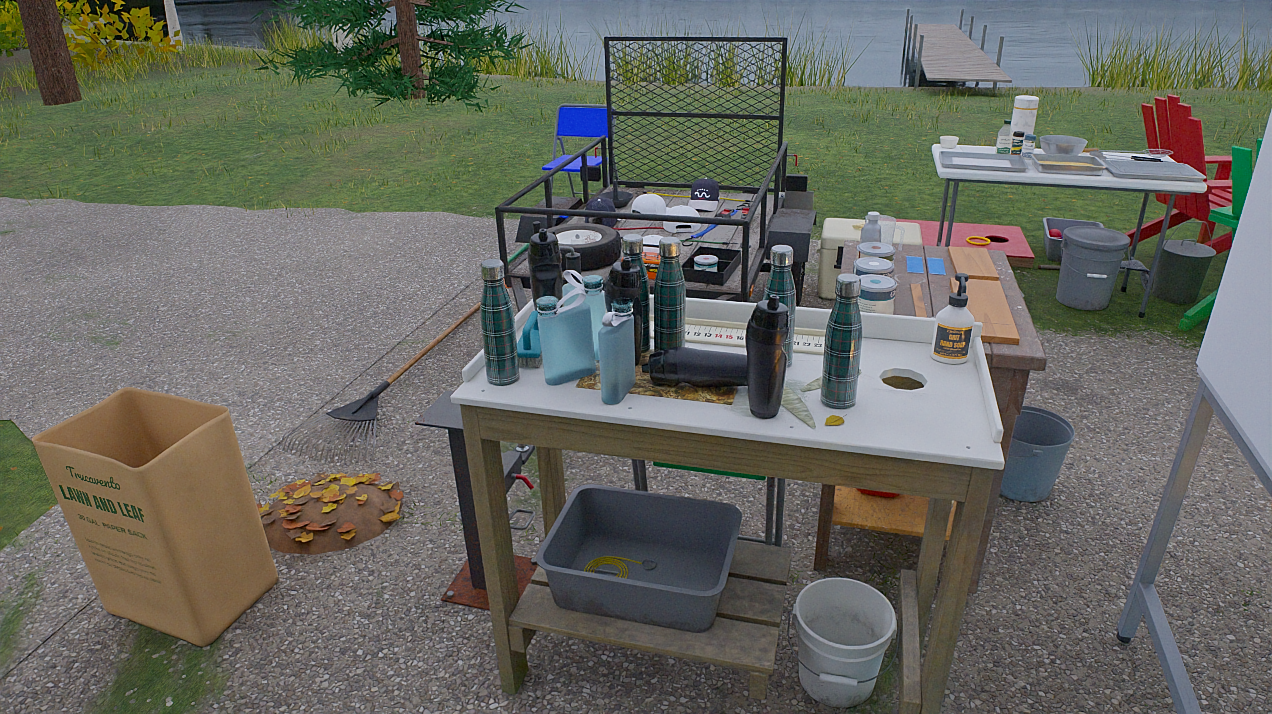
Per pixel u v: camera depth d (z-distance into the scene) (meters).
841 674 1.942
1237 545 2.499
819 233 5.389
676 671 2.133
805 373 1.720
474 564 2.379
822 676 1.940
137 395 2.336
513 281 3.566
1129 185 3.718
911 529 2.324
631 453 1.631
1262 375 1.516
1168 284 4.217
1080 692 2.023
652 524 2.185
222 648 2.226
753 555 2.155
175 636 2.257
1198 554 2.470
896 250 2.640
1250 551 2.471
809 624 2.120
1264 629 2.180
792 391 1.646
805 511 2.732
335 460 3.074
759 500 2.794
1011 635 2.207
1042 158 3.984
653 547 2.189
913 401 1.603
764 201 3.749
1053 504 2.724
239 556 2.306
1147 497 2.740
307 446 3.097
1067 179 3.781
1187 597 2.306
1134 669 2.081
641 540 2.211
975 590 2.350
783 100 4.455
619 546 2.196
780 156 4.227
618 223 4.258
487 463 1.768
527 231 4.240
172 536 2.065
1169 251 4.152
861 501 2.450
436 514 2.763
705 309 1.943
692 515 2.142
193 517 2.129
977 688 2.050
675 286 1.720
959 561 1.540
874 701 2.026
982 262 2.482
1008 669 2.101
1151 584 2.061
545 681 2.112
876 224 2.369
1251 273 1.602
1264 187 1.577
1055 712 1.973
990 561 2.478
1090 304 4.149
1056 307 4.214
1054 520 2.647
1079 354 3.723
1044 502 2.736
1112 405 3.301
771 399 1.525
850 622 2.131
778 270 1.648
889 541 2.581
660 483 2.898
